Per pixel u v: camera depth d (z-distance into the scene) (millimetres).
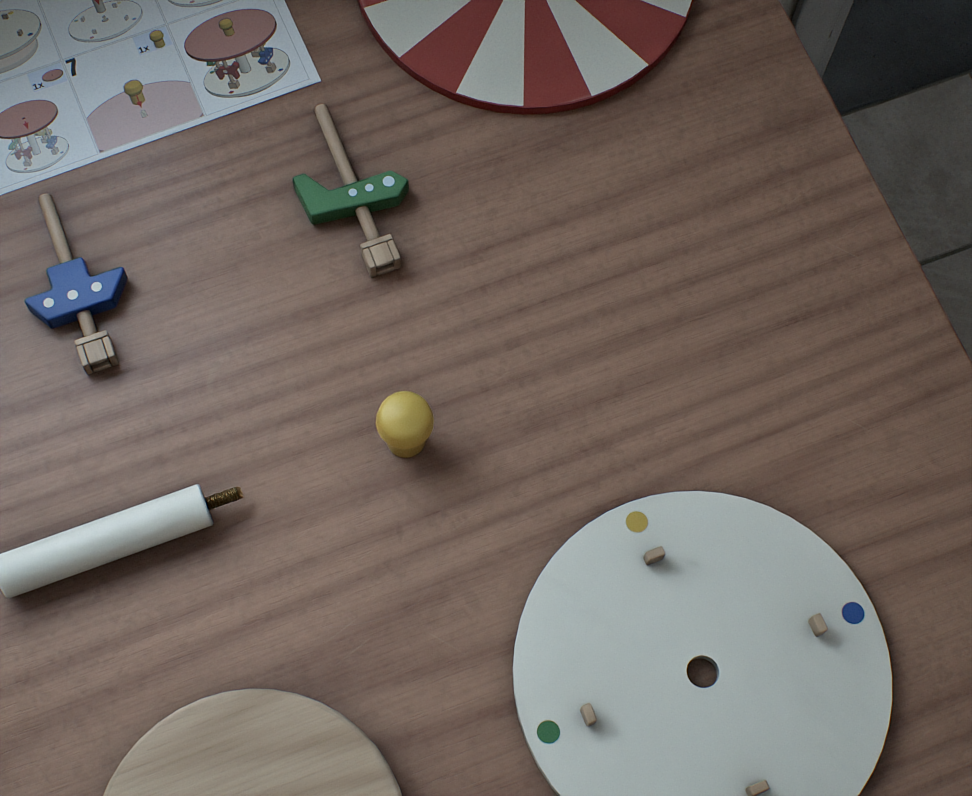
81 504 902
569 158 984
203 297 948
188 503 879
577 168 982
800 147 990
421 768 855
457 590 889
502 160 983
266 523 901
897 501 912
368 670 873
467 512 905
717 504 901
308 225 965
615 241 965
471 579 892
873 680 868
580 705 861
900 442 924
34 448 913
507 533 901
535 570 894
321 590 888
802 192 979
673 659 870
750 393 933
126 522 875
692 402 930
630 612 879
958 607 891
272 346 938
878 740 857
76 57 1002
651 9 1013
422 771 855
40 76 997
